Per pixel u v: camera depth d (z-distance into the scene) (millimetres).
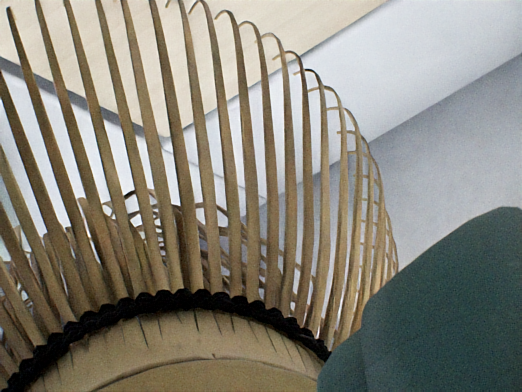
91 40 593
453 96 738
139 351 98
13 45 580
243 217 783
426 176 735
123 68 617
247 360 93
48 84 623
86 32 587
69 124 124
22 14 565
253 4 606
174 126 124
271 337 103
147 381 90
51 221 114
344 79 680
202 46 621
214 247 110
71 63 602
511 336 55
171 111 126
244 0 602
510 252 61
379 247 135
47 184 678
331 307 114
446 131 735
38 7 146
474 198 719
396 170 744
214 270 108
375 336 61
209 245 110
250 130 128
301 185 770
